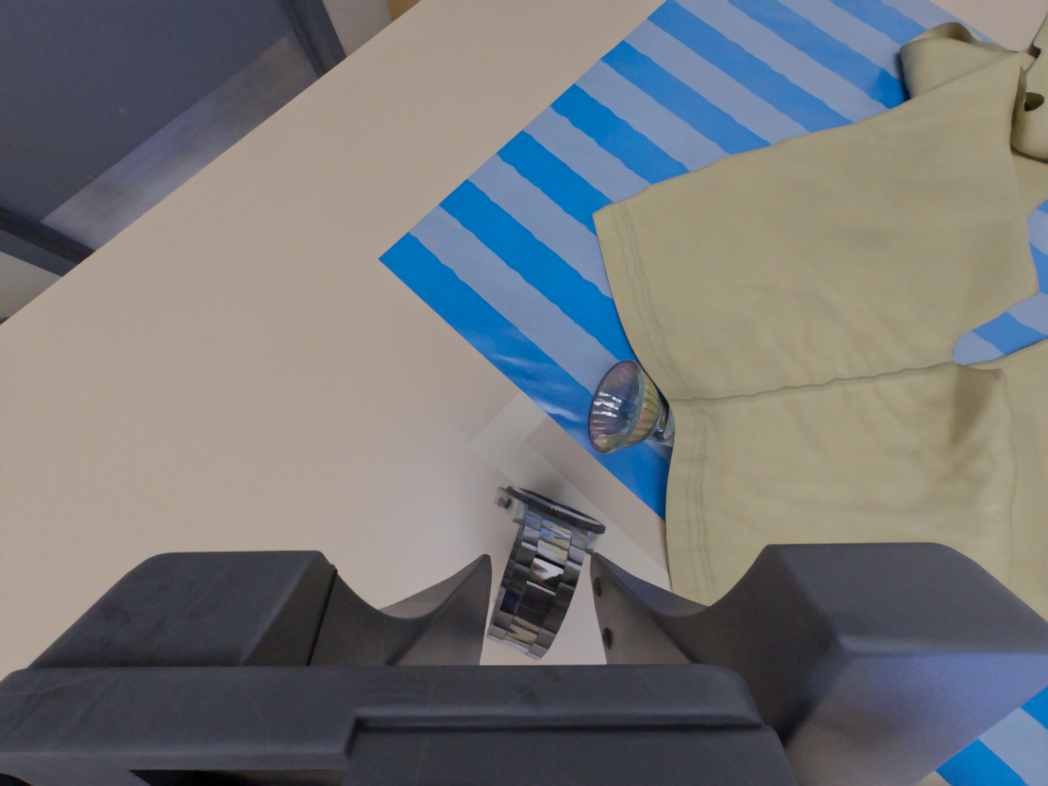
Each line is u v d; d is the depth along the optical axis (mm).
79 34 825
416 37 272
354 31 1120
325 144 254
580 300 231
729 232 238
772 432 213
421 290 232
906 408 216
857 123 256
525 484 210
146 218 242
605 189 247
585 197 245
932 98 245
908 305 228
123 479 210
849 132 254
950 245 233
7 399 219
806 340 224
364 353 225
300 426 216
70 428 215
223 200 245
